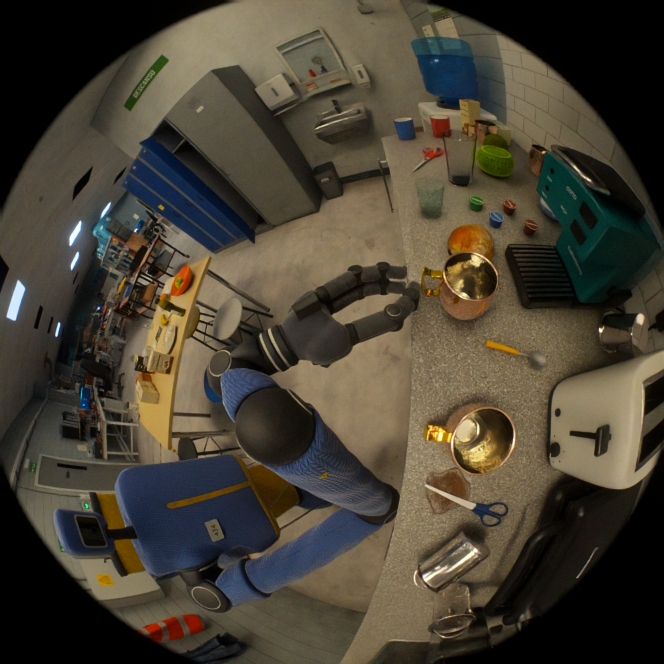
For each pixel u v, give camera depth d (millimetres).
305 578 870
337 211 1825
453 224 363
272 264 1948
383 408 1148
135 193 1273
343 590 738
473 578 127
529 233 269
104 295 7476
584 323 185
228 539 349
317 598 746
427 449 274
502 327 274
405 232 407
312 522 1056
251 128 959
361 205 1724
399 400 1124
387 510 344
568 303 196
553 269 214
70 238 1817
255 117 892
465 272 290
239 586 202
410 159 481
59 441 1040
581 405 115
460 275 300
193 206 1705
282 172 1420
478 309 237
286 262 1867
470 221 347
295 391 1418
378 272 278
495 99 241
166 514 283
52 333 2650
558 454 137
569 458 111
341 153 1557
